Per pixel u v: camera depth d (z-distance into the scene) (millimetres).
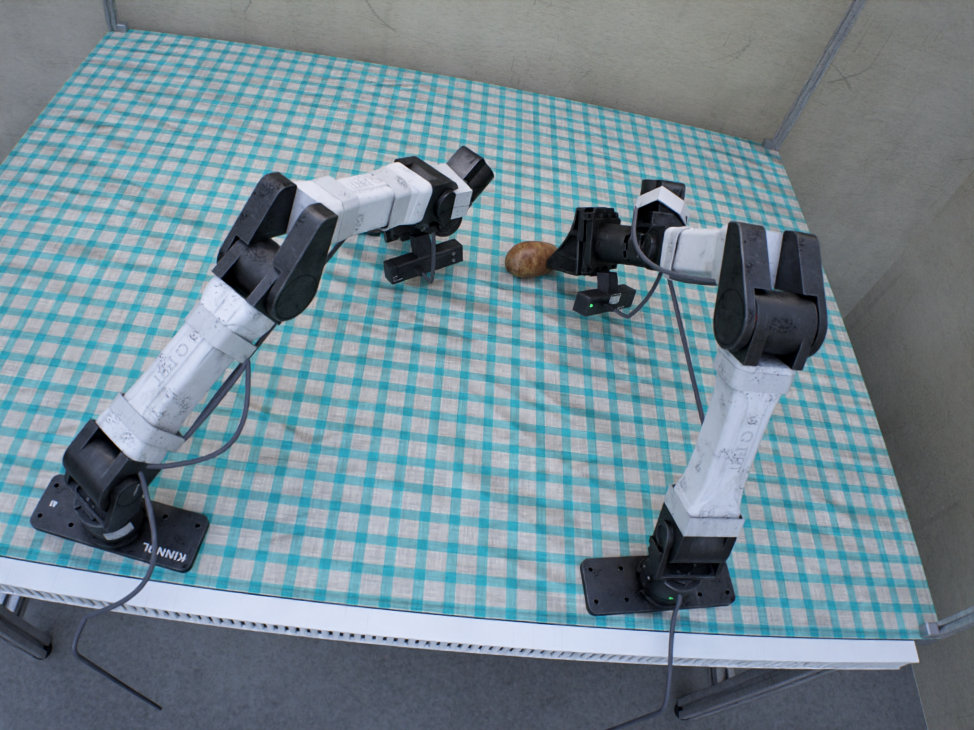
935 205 1750
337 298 990
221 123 1177
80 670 1298
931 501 1691
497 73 1469
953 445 1640
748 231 615
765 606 833
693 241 754
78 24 1334
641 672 1537
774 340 607
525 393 956
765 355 648
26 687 1252
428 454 870
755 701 1541
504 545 817
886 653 826
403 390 919
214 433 826
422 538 802
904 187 1704
